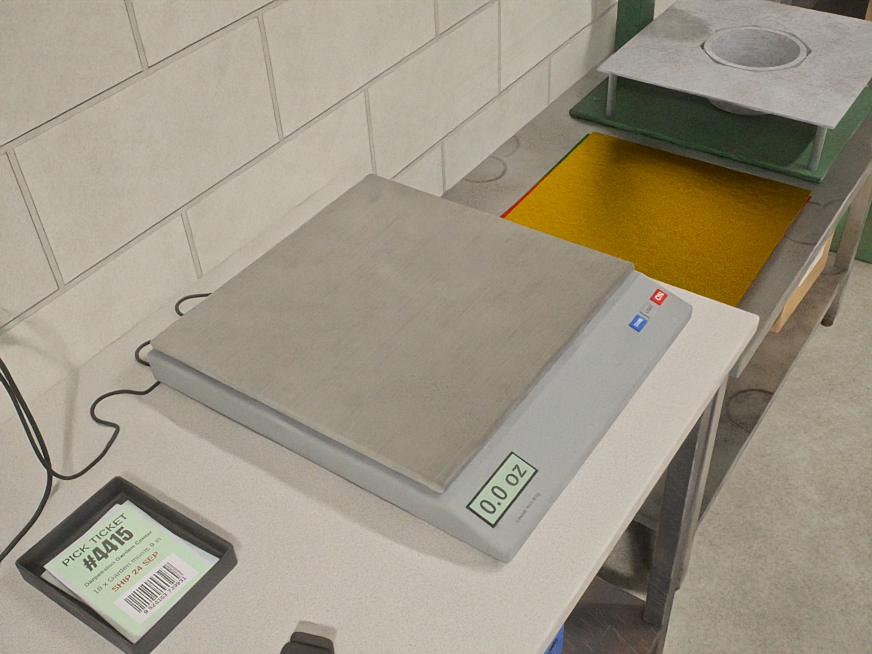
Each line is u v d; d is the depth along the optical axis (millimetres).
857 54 1992
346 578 1003
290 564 1019
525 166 1956
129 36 1153
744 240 1709
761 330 1559
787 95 1876
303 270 1282
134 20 1151
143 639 928
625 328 1207
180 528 1057
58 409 1208
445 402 1088
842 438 2294
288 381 1124
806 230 1753
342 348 1163
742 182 1846
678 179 1864
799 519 2124
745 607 1967
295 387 1116
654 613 1703
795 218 1782
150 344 1293
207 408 1198
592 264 1265
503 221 1346
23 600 1000
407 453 1033
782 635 1917
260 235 1471
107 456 1146
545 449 1070
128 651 934
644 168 1898
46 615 986
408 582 996
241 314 1220
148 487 1107
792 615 1949
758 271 1642
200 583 975
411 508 1039
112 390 1230
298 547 1035
